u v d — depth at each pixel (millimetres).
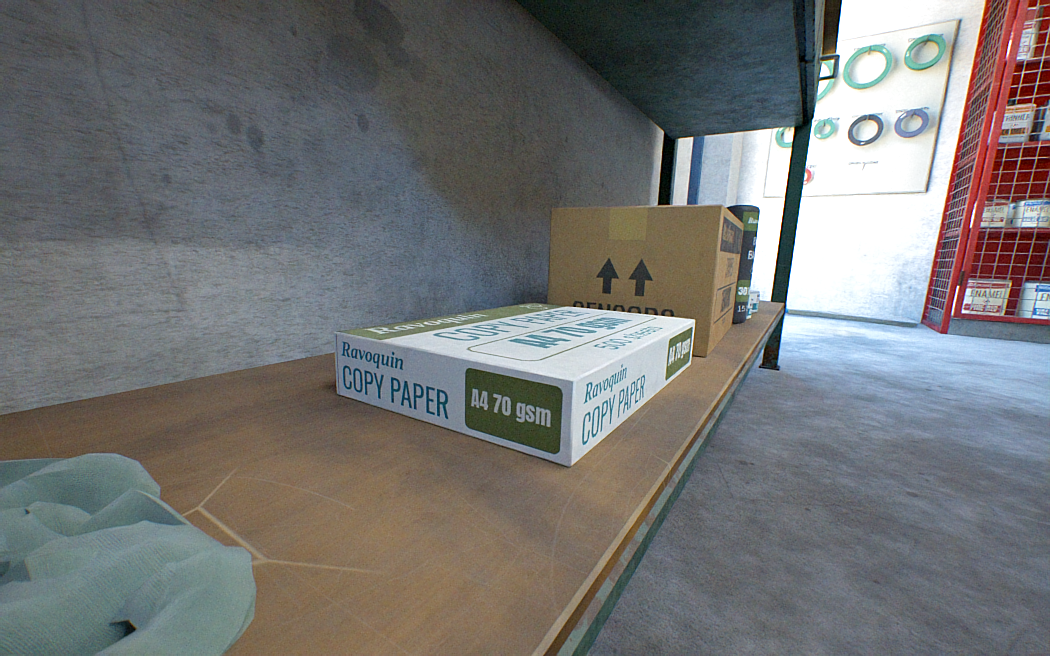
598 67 871
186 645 118
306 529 187
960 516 575
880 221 2566
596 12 674
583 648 159
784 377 1234
